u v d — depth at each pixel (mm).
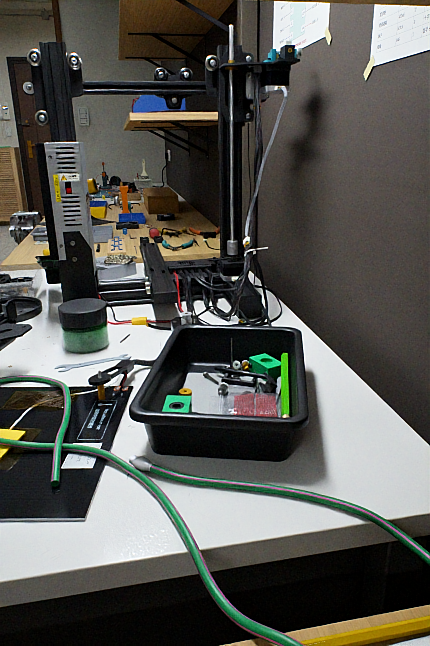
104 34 3291
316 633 315
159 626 497
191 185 2411
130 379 655
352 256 757
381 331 687
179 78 885
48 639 475
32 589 364
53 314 906
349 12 705
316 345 752
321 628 318
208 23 1585
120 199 2602
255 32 1122
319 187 861
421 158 565
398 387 654
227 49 842
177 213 2132
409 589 486
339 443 510
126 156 3570
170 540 390
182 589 486
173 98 876
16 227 3574
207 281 969
